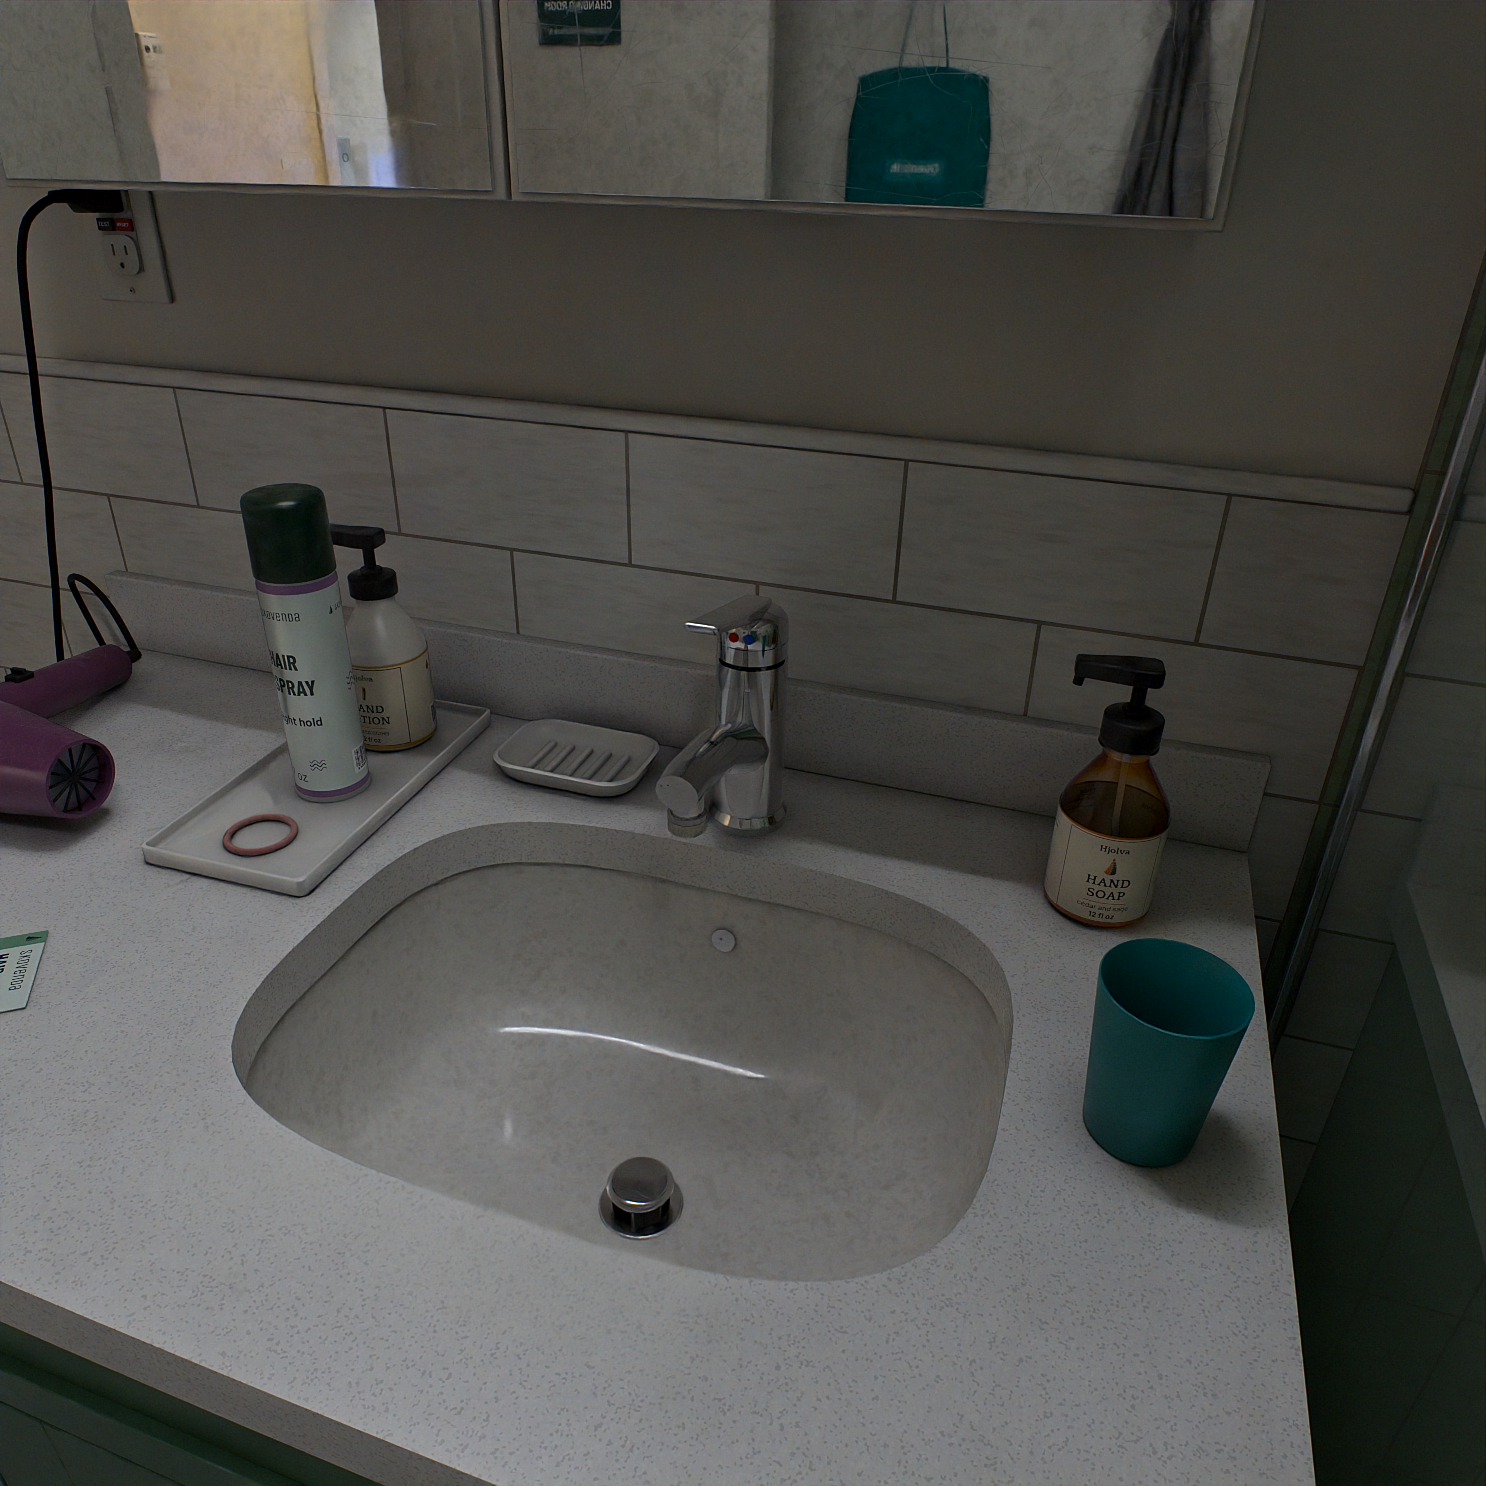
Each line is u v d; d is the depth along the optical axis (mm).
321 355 839
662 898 786
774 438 741
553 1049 805
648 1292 458
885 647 788
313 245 800
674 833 647
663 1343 438
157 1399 532
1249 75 472
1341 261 604
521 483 823
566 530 829
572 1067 792
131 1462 565
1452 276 591
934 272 674
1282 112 582
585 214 727
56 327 908
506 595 873
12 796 710
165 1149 516
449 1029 794
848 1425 411
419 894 765
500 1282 460
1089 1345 440
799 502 760
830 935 751
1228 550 684
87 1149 514
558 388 789
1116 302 650
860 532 756
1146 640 725
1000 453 698
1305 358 631
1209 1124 543
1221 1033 516
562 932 815
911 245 672
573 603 856
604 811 785
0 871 706
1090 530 705
